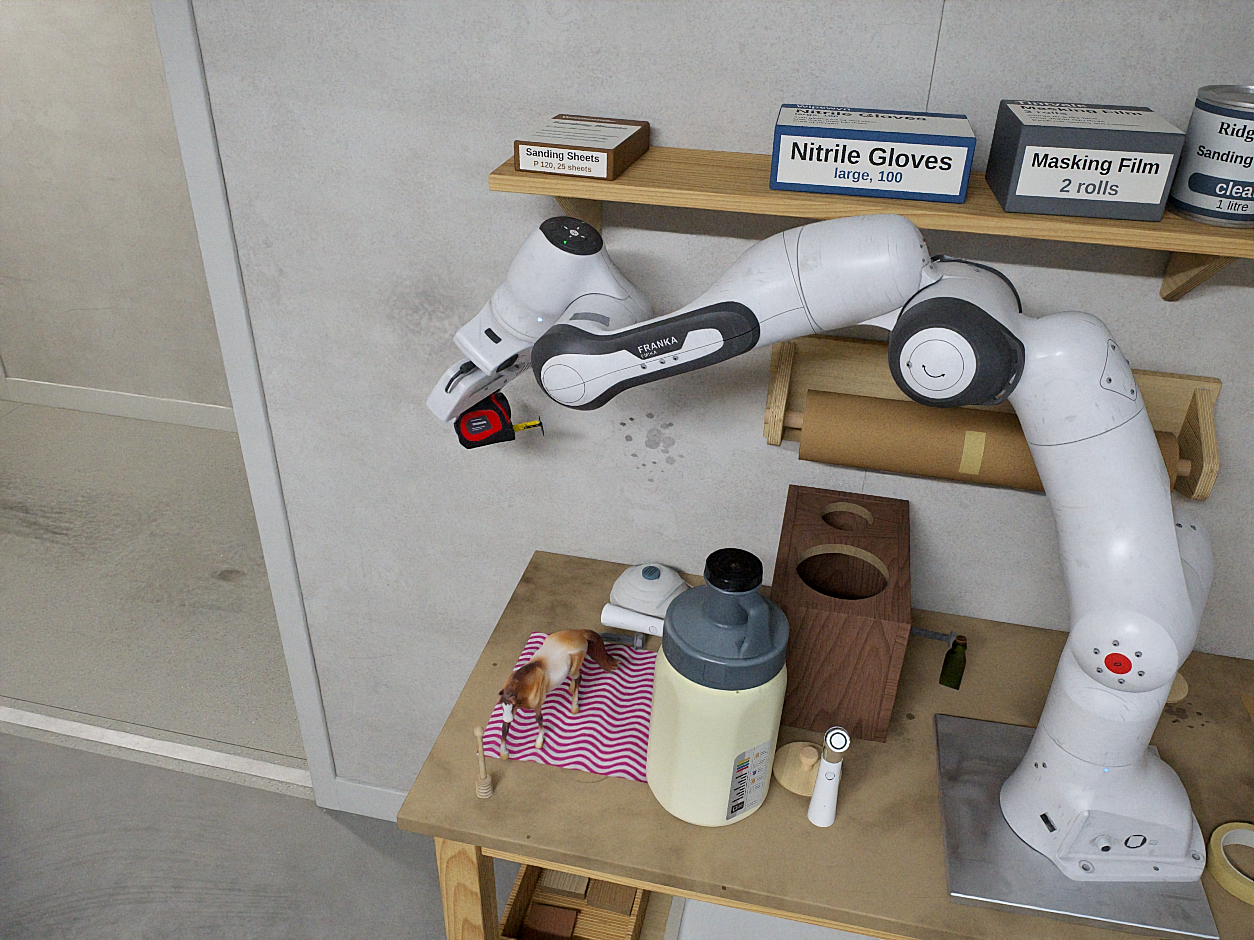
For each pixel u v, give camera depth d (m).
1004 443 1.244
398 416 1.583
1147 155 1.008
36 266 3.336
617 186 1.120
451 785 1.232
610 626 1.478
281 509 1.724
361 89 1.326
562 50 1.242
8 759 2.228
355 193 1.404
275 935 1.880
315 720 1.991
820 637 1.238
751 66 1.202
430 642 1.824
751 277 1.009
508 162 1.192
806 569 1.513
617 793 1.226
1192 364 1.262
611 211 1.334
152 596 2.724
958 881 1.109
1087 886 1.105
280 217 1.451
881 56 1.164
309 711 1.981
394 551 1.731
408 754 2.000
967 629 1.499
